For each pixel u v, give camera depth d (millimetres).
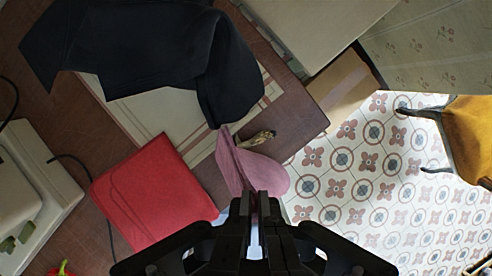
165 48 317
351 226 1220
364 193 1169
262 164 296
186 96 348
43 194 314
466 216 1194
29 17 314
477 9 347
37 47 326
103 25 310
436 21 446
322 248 116
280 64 332
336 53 440
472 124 620
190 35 294
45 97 352
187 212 392
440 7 411
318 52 442
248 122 356
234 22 318
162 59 323
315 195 1179
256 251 985
